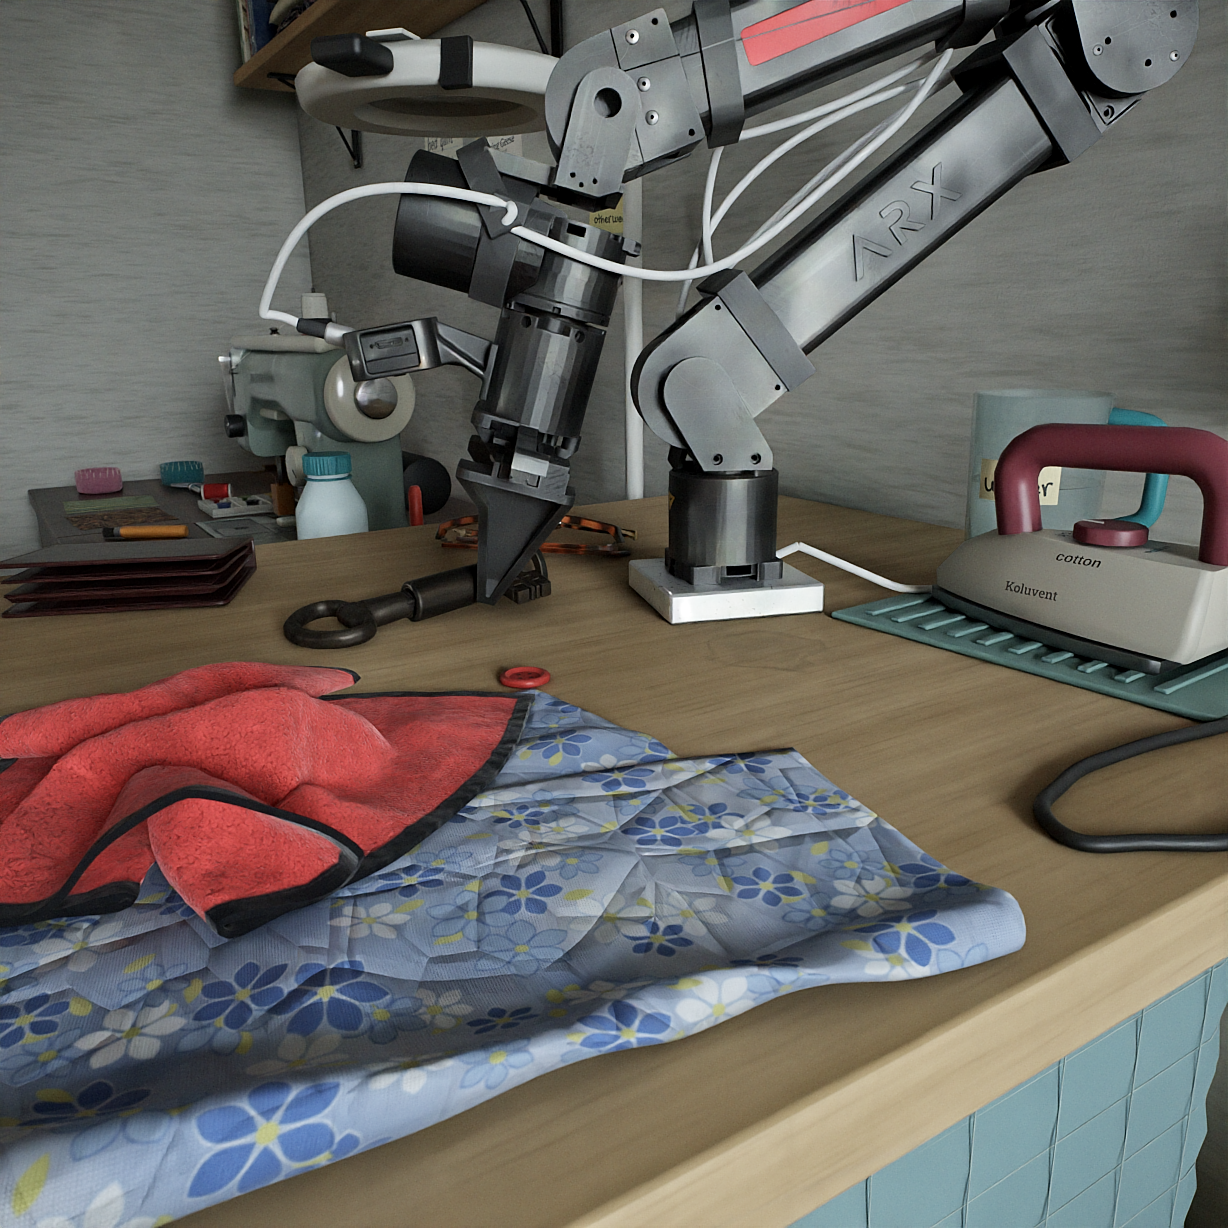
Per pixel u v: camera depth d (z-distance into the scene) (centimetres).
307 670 40.7
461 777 35.5
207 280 193.6
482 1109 21.1
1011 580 50.2
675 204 103.1
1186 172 61.6
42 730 36.1
